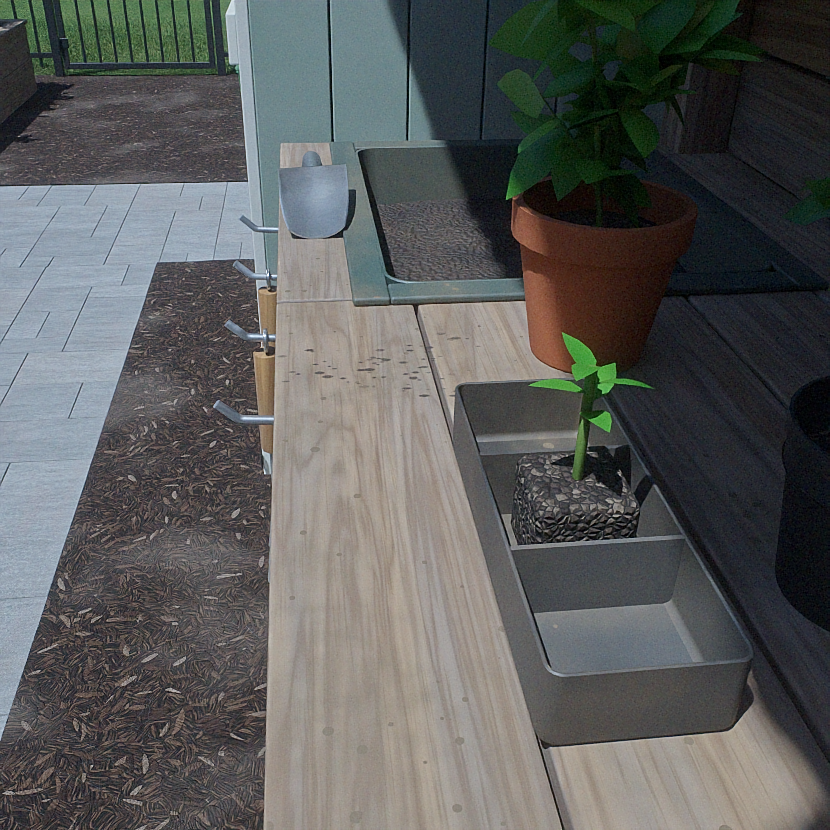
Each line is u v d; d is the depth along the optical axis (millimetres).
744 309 771
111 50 6711
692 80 1146
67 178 4003
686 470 561
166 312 2833
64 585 1756
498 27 1374
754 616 452
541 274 632
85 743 1441
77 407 2337
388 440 585
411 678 413
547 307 644
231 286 3008
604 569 437
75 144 4487
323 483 543
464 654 427
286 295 779
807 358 694
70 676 1559
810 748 384
